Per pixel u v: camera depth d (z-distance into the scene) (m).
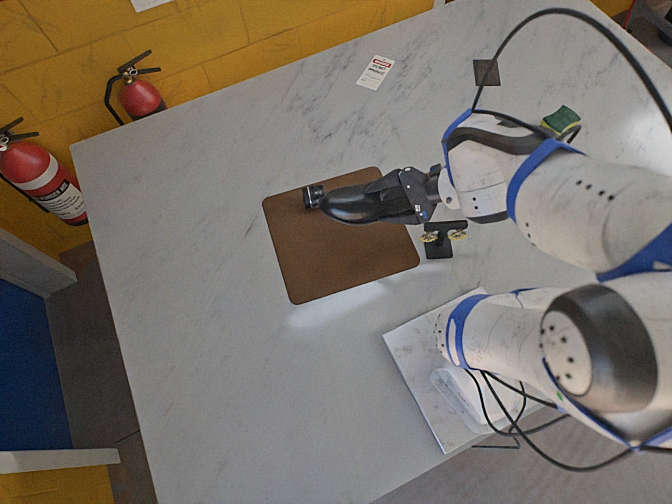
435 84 1.364
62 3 1.208
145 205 1.219
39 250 1.886
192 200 1.218
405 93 1.354
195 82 1.606
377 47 1.449
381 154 1.255
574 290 0.346
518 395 0.875
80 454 1.504
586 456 1.654
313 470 0.906
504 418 0.909
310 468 0.908
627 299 0.317
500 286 1.062
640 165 1.193
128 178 1.263
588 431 1.690
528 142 0.485
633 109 1.279
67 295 2.054
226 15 1.448
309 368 0.998
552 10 0.415
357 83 1.381
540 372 0.490
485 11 1.498
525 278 1.067
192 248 1.151
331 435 0.934
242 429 0.948
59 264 1.989
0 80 1.300
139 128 1.345
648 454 1.648
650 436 0.374
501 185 0.648
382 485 0.888
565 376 0.331
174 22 1.389
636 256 0.349
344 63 1.425
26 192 1.505
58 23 1.244
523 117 1.288
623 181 0.361
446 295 1.058
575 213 0.386
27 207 1.733
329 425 0.943
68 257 2.094
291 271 1.103
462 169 0.658
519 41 1.426
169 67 1.509
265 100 1.371
